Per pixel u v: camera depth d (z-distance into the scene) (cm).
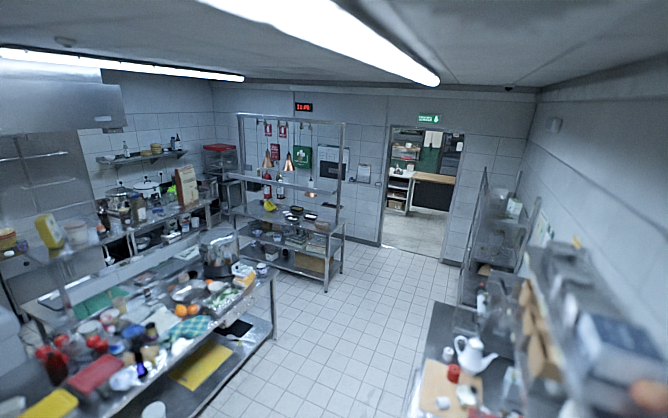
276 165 569.1
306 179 551.6
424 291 419.1
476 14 87.7
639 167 129.7
